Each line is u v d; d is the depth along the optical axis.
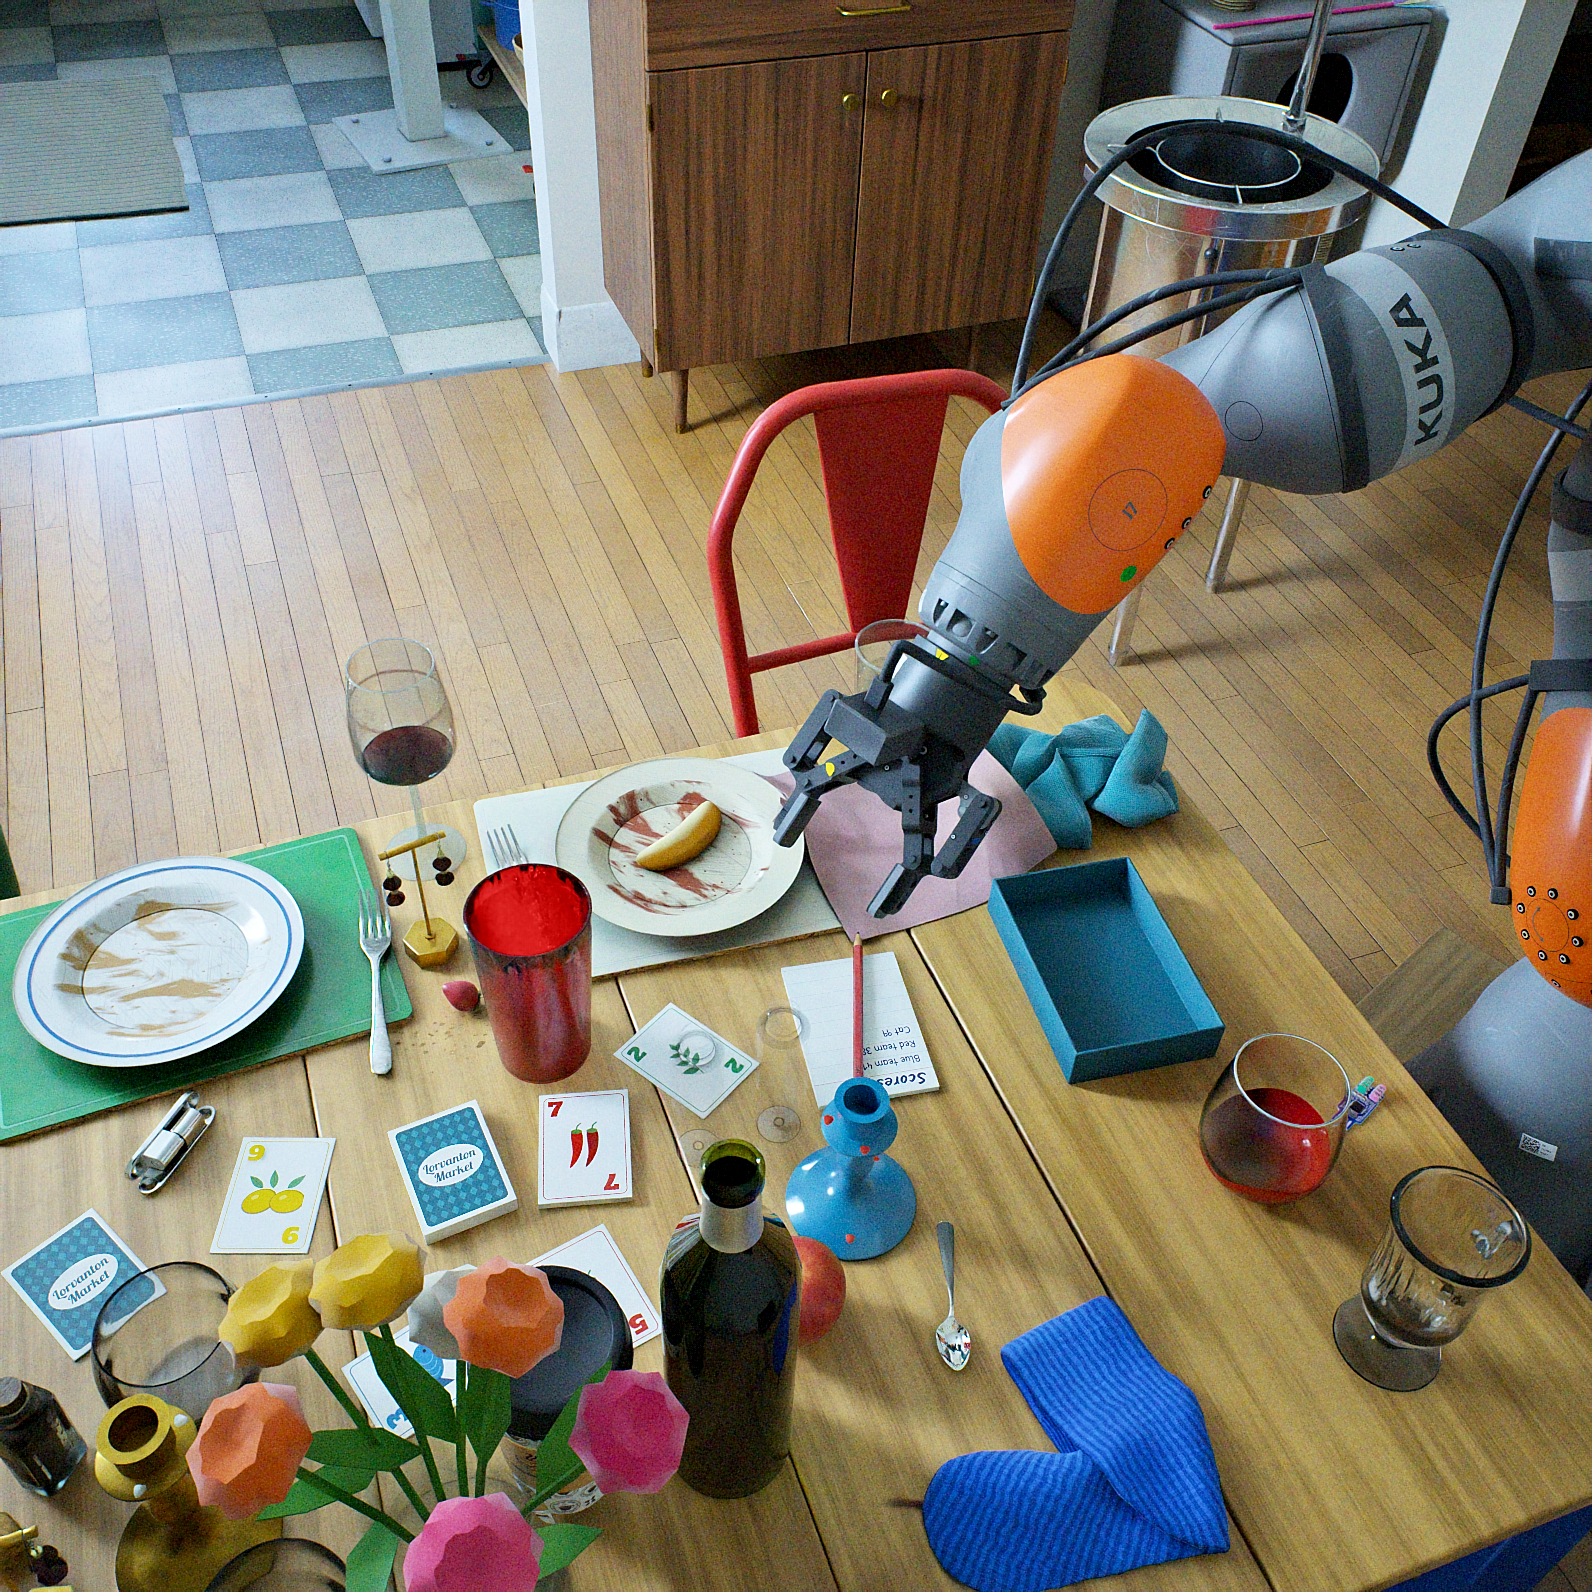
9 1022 1.137
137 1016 1.135
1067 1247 1.040
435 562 2.833
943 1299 1.010
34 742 2.453
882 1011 1.171
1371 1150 1.105
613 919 1.199
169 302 3.498
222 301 3.511
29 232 3.714
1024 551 0.914
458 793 2.403
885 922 1.236
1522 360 0.979
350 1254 0.624
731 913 1.210
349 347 3.385
